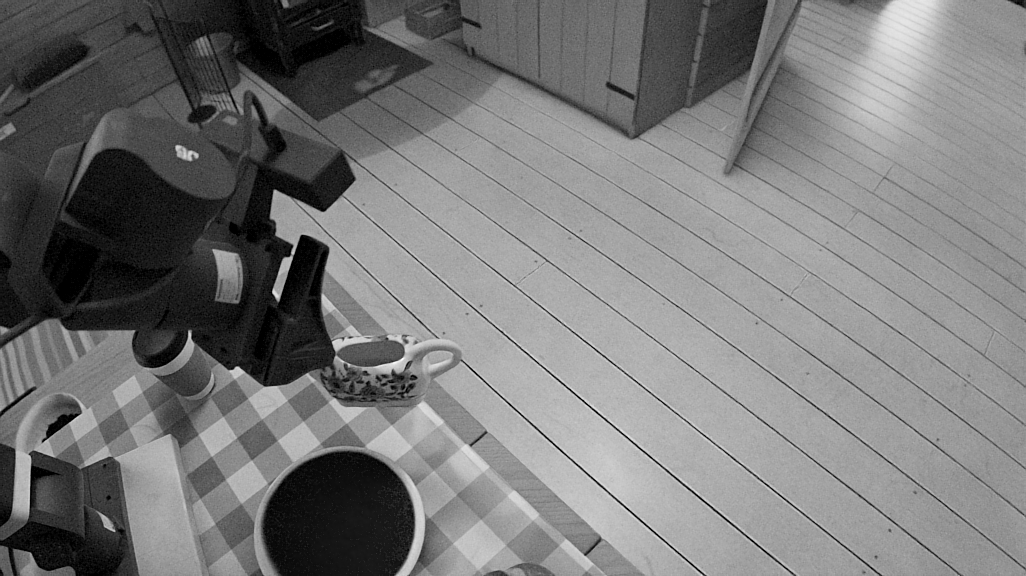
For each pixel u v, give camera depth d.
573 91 2.130
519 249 1.759
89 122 2.032
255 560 0.507
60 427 0.891
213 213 0.259
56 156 0.236
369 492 0.482
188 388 0.588
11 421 0.920
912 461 1.277
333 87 2.388
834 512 1.219
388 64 2.486
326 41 2.677
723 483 1.285
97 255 0.238
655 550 1.198
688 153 2.031
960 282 1.629
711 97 2.262
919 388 1.409
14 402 0.966
